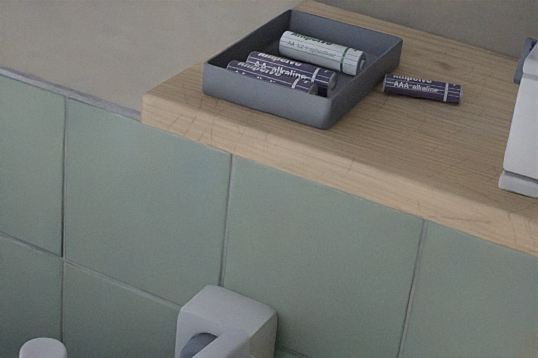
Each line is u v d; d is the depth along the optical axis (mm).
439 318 816
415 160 571
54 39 894
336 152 570
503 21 716
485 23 722
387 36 672
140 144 885
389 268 820
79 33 880
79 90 902
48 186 949
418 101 636
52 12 884
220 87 606
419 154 578
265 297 884
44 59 907
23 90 922
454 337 817
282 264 864
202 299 882
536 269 765
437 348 827
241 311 873
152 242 918
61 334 1013
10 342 1049
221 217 875
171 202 893
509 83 674
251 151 589
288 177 832
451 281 800
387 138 590
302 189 830
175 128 606
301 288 865
